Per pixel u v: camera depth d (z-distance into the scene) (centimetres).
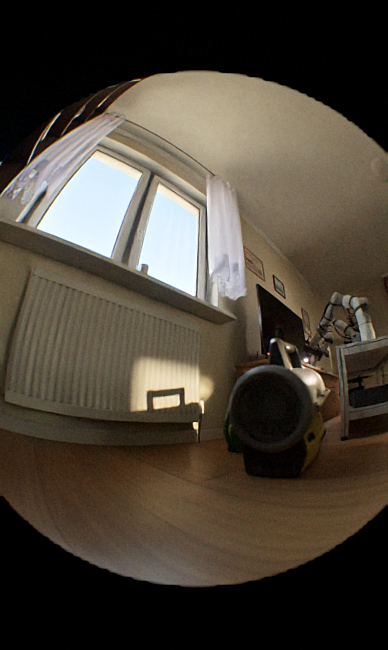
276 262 290.6
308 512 23.6
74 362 76.5
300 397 46.4
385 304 333.8
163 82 72.8
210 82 75.9
